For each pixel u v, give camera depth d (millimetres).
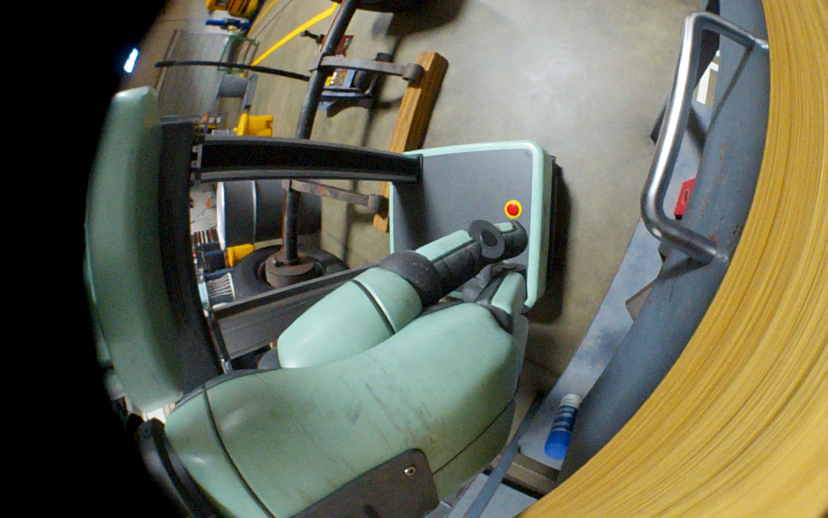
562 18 750
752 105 66
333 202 1448
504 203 711
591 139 821
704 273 91
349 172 561
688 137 445
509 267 119
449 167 762
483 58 914
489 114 951
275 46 1968
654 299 151
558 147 872
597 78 764
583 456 117
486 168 714
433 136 1069
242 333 326
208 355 225
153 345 62
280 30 1928
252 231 1083
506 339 70
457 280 85
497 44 878
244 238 1054
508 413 73
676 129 85
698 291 91
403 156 727
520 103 895
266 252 1164
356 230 1377
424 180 806
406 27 1038
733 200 80
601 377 188
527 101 883
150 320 66
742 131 77
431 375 50
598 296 901
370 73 1072
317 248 1461
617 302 574
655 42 636
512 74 883
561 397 672
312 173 466
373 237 1320
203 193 4862
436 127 1056
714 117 121
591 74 768
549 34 788
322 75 838
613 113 771
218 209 1029
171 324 140
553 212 811
